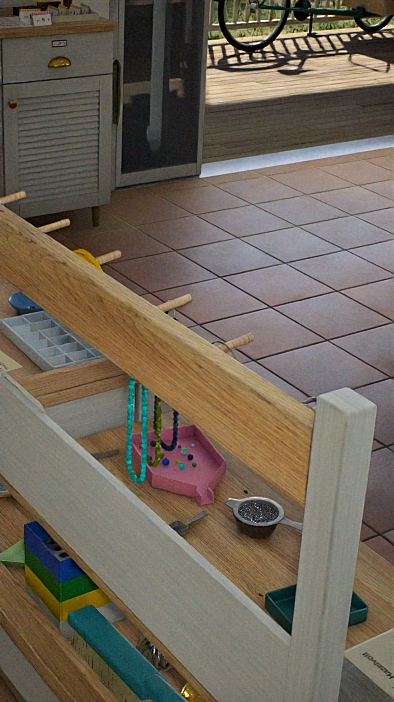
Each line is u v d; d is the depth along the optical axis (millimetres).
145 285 4484
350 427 802
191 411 970
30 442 1269
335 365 3935
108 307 1052
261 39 9065
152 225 5099
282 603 1488
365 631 1453
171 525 1628
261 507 1661
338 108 7177
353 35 9401
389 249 4974
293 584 1532
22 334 1982
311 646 892
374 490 3236
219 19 8323
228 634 998
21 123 4598
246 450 913
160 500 1697
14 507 1662
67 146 4763
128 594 1146
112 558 1159
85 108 4739
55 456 1221
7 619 1445
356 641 1435
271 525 1604
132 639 1418
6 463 1340
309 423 843
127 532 1118
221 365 921
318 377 3848
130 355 1037
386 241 5068
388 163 6148
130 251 4802
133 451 1789
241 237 5024
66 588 1372
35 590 1432
